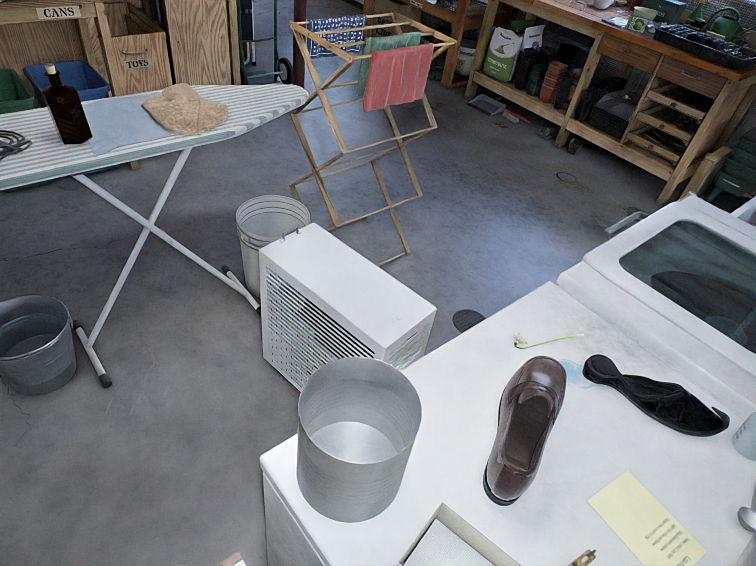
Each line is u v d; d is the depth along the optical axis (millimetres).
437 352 944
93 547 1452
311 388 688
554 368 882
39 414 1727
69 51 2717
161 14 3303
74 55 2742
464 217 2935
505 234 2860
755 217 1818
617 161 3730
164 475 1628
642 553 716
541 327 1027
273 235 2342
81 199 2615
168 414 1787
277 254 1642
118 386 1844
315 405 730
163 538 1492
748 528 747
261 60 4305
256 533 1534
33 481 1564
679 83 3003
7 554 1413
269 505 812
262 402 1870
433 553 649
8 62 2577
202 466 1665
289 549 815
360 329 1447
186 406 1819
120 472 1618
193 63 3348
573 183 3399
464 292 2456
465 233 2819
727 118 3281
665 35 2984
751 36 3161
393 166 3265
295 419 1835
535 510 743
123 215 2562
